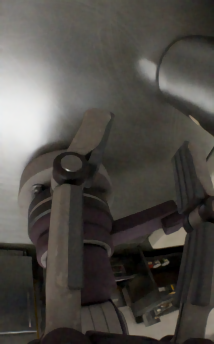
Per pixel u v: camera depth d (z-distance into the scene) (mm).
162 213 286
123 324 163
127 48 231
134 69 254
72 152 63
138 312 2201
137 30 217
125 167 371
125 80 262
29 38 192
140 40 227
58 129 285
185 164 85
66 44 210
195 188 72
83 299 184
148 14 205
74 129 292
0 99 229
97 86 258
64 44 209
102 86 260
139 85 272
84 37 209
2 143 271
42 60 214
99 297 189
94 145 69
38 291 2156
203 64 177
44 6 173
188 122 340
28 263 1723
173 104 270
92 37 212
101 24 203
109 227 273
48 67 222
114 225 289
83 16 192
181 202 79
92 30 206
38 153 301
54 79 235
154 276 2976
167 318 2374
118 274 2100
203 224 63
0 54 193
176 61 218
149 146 353
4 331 1137
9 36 183
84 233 224
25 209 308
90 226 236
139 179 403
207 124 201
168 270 3168
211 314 2586
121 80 261
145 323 2063
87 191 271
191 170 79
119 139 326
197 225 70
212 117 182
